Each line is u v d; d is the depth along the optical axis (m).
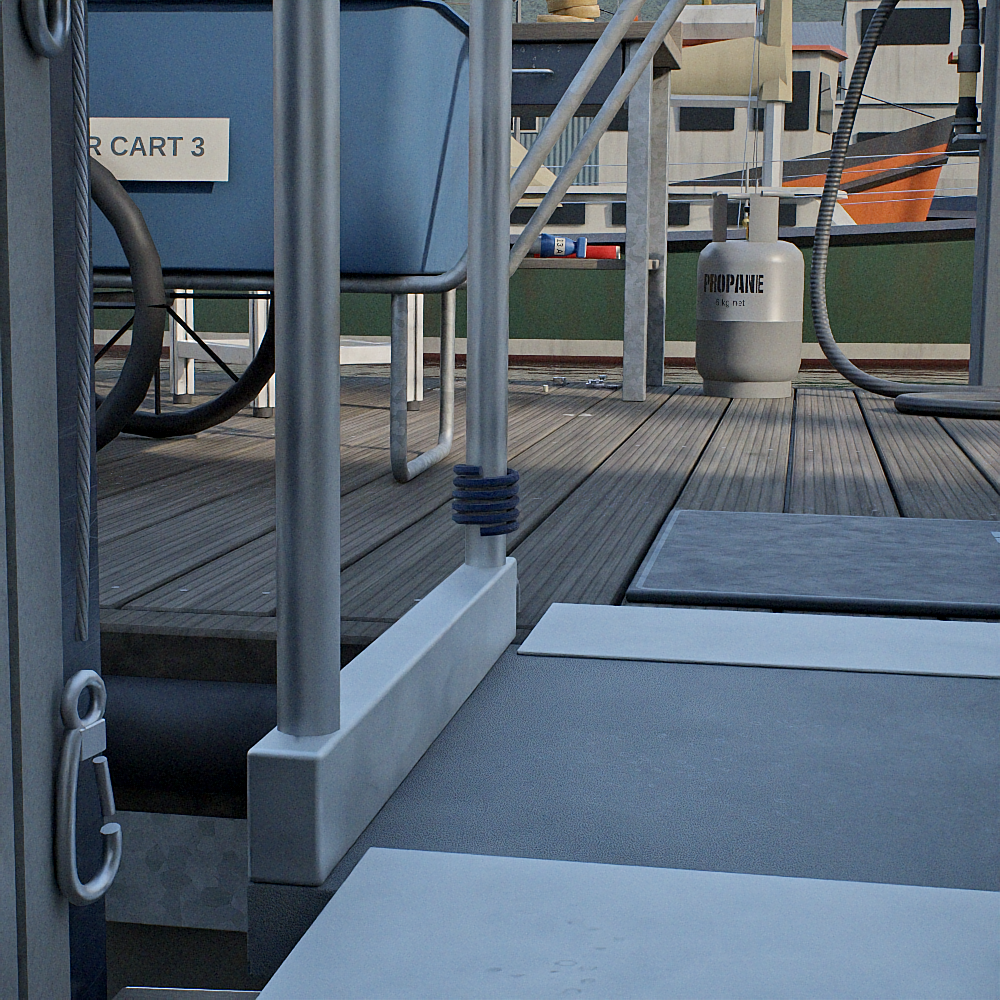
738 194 4.204
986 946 0.789
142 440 2.981
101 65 2.316
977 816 0.988
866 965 0.766
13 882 0.634
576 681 1.297
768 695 1.261
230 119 2.307
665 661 1.361
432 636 1.124
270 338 2.946
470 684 1.242
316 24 0.839
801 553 1.814
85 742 0.679
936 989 0.741
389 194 2.301
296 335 0.858
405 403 2.399
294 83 0.841
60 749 0.675
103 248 2.370
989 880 0.885
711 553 1.807
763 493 2.379
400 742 1.025
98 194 2.266
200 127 2.313
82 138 0.651
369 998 0.726
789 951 0.780
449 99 2.461
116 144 2.330
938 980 0.751
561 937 0.794
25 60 0.627
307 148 0.845
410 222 2.326
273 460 2.708
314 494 0.868
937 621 1.512
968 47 4.131
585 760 1.091
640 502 2.279
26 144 0.629
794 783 1.047
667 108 4.353
